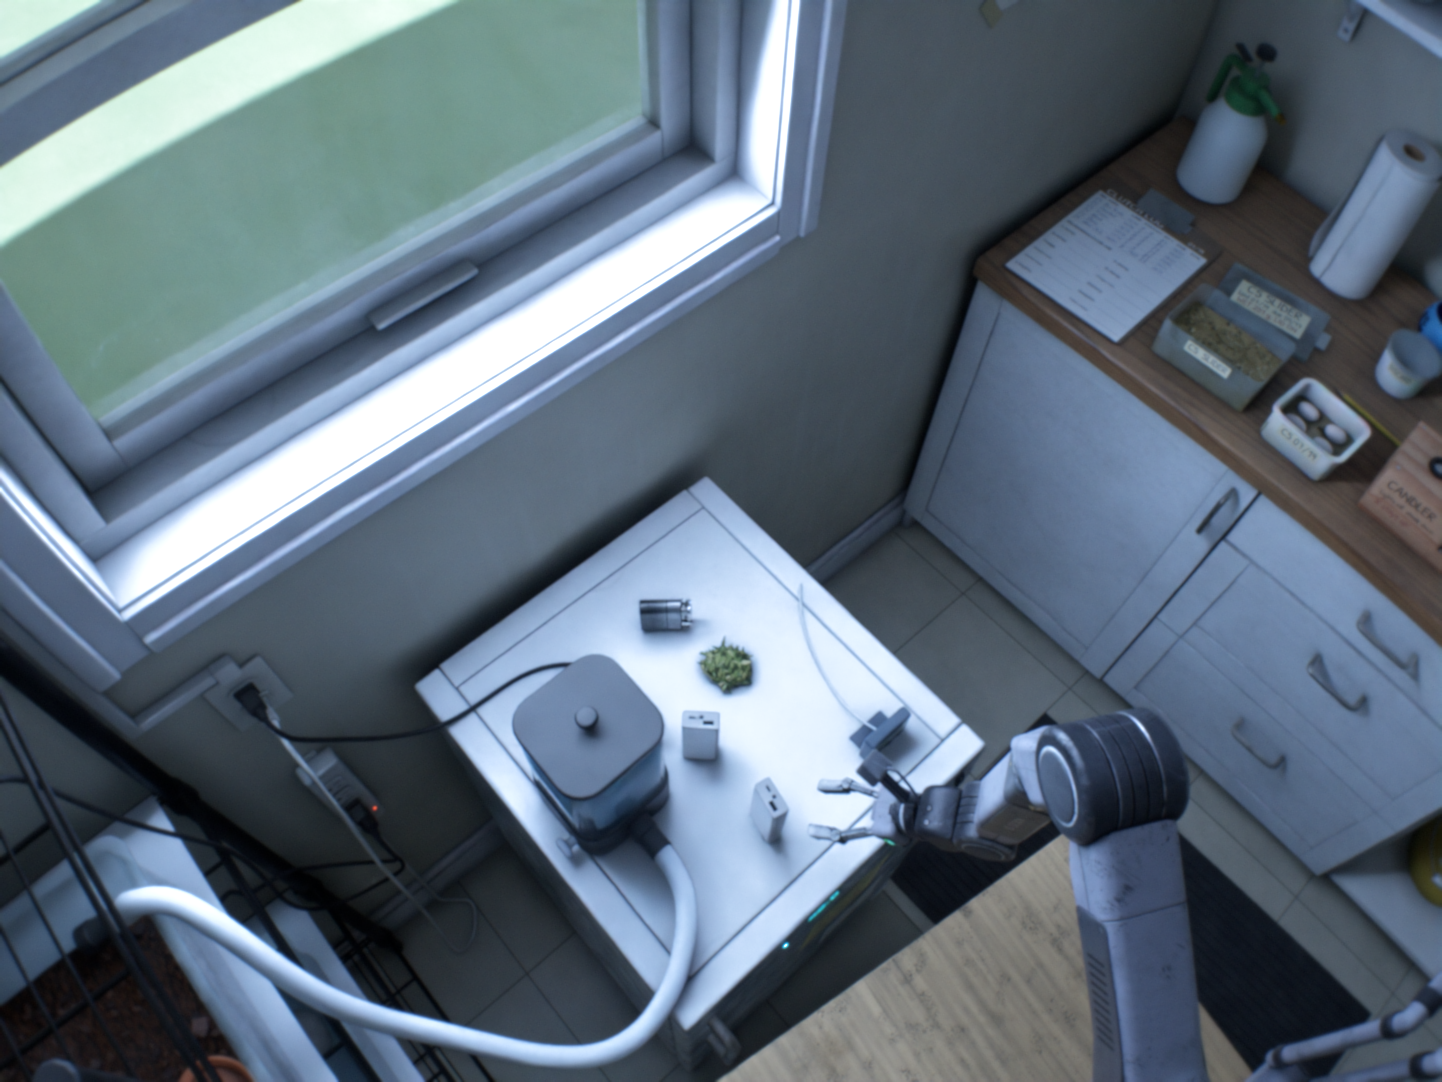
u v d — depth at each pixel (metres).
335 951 1.846
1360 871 1.939
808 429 1.735
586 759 1.049
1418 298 1.669
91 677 0.933
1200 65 1.811
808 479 1.894
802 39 1.029
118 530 0.946
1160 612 1.880
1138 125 1.827
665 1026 1.436
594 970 1.948
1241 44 1.605
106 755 0.965
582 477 1.333
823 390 1.669
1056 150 1.658
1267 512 1.553
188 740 1.136
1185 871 2.054
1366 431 1.446
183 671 1.051
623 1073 1.860
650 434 1.378
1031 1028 1.119
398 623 1.270
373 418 1.038
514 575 1.386
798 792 1.273
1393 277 1.690
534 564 1.403
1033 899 1.189
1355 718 1.642
